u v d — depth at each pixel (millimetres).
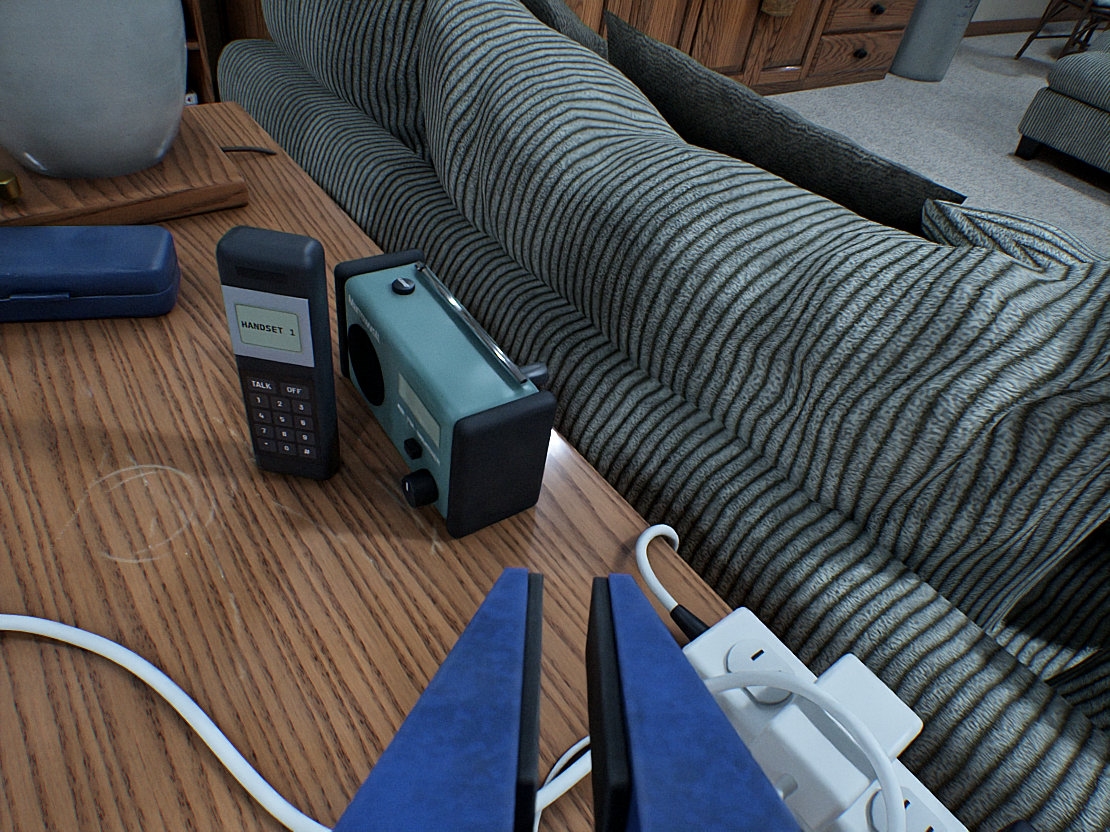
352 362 479
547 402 387
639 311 585
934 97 3917
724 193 580
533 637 81
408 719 67
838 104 3555
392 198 795
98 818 293
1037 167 3308
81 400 459
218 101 2432
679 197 576
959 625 467
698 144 824
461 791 60
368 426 479
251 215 652
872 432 461
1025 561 512
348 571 396
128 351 498
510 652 77
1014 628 739
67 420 445
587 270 620
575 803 325
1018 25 5650
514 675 74
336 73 922
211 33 2307
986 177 3102
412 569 403
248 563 391
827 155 718
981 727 421
